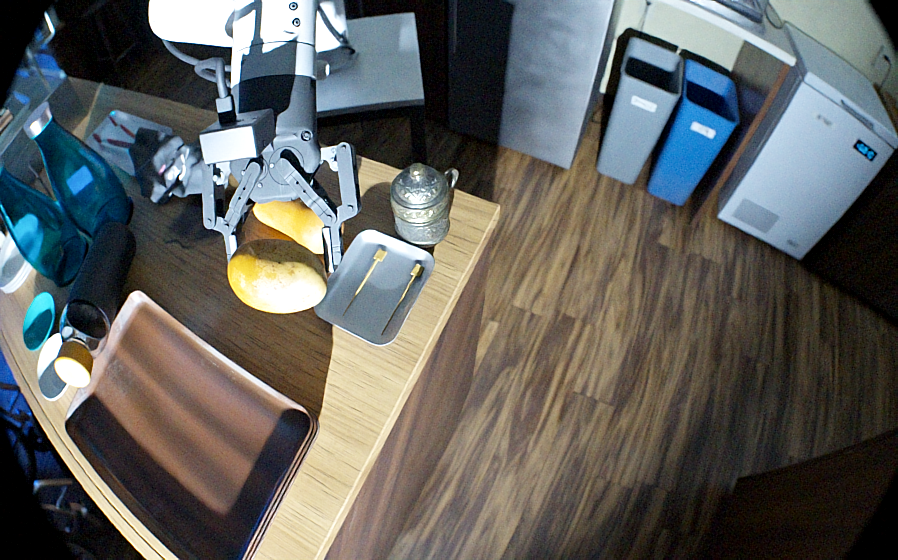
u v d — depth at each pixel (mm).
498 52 1404
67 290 461
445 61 1554
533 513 1120
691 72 1472
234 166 325
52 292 457
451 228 522
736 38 1387
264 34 279
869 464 507
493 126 1711
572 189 1728
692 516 1080
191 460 346
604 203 1696
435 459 1086
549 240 1599
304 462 380
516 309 1458
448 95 1675
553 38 1266
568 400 1300
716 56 1513
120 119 657
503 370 1350
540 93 1477
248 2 271
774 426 1212
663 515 1092
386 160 1789
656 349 1384
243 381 394
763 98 1070
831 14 1005
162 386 383
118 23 2245
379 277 484
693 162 1482
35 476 942
